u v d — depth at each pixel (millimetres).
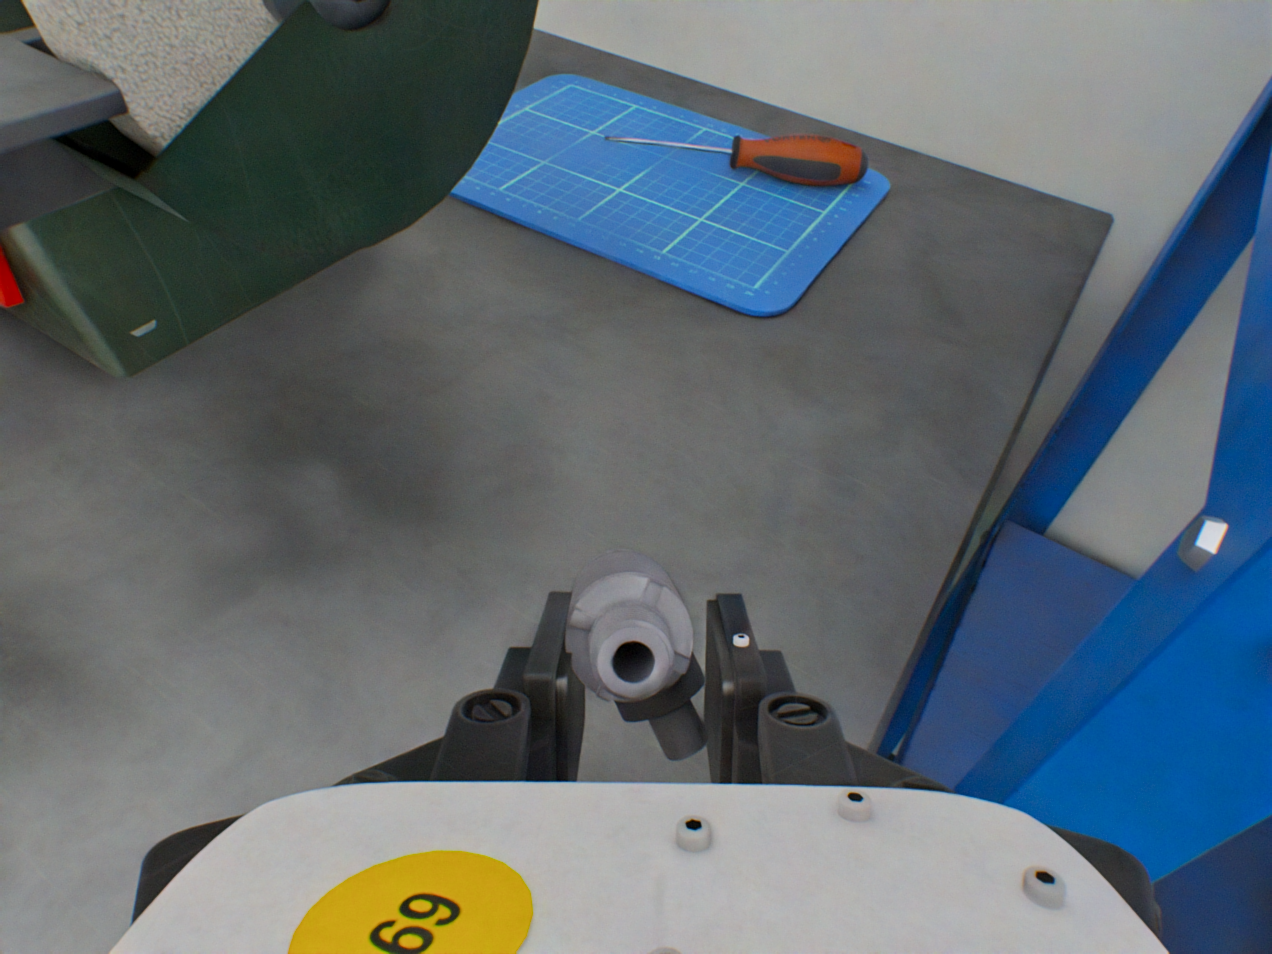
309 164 240
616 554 171
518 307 365
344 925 71
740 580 270
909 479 309
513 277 382
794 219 434
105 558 256
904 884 78
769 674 150
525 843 83
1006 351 372
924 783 114
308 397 315
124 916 189
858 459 315
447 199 426
